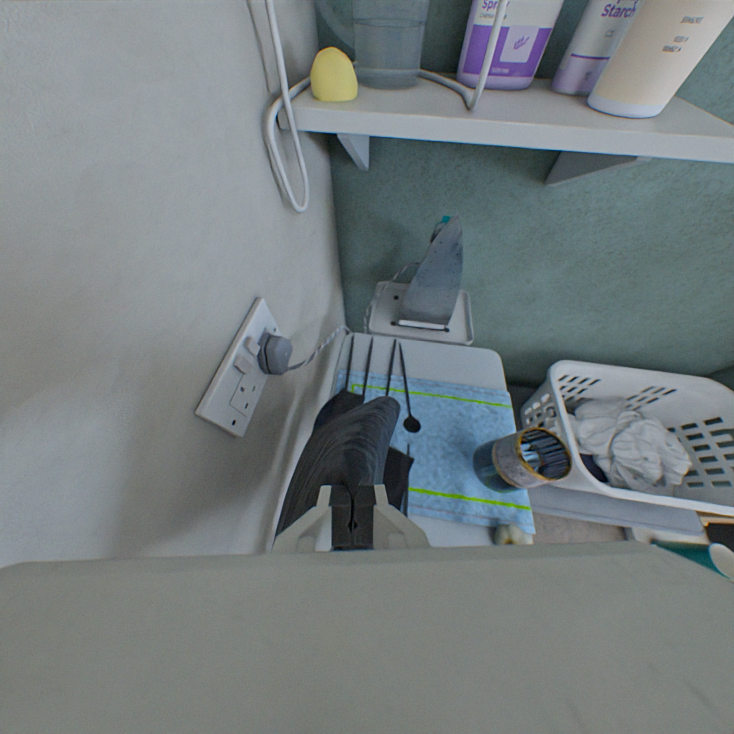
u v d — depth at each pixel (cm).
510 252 59.8
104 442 14.5
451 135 26.8
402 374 52.2
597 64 29.1
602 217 50.6
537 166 45.1
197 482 22.9
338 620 5.2
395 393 49.4
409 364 53.6
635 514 81.6
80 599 5.5
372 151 46.8
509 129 25.7
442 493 40.1
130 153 13.9
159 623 5.1
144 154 14.6
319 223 47.9
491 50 21.7
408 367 53.2
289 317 39.3
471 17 28.6
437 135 27.0
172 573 6.1
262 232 28.3
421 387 50.2
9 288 10.1
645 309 68.1
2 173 9.6
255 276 28.1
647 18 22.6
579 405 98.1
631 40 23.9
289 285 37.7
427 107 27.5
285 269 35.6
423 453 43.4
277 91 27.6
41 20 10.0
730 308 64.0
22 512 11.4
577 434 80.5
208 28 17.8
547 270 62.4
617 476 76.7
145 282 15.7
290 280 37.8
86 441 13.6
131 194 14.2
